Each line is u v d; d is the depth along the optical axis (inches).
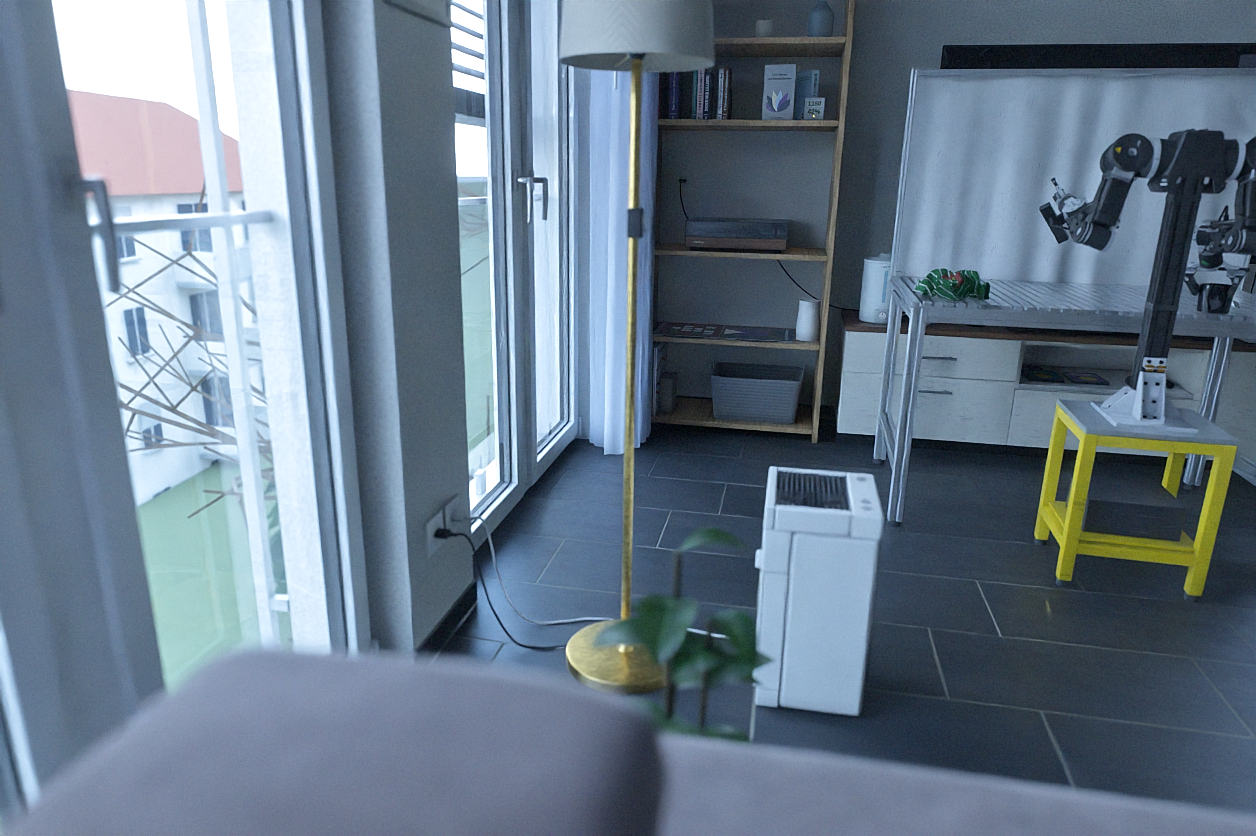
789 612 67.40
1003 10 132.35
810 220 146.93
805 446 139.27
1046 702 71.97
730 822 26.11
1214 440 84.82
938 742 66.59
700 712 43.76
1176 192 84.52
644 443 139.21
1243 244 81.52
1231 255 115.73
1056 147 116.52
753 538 103.49
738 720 68.82
